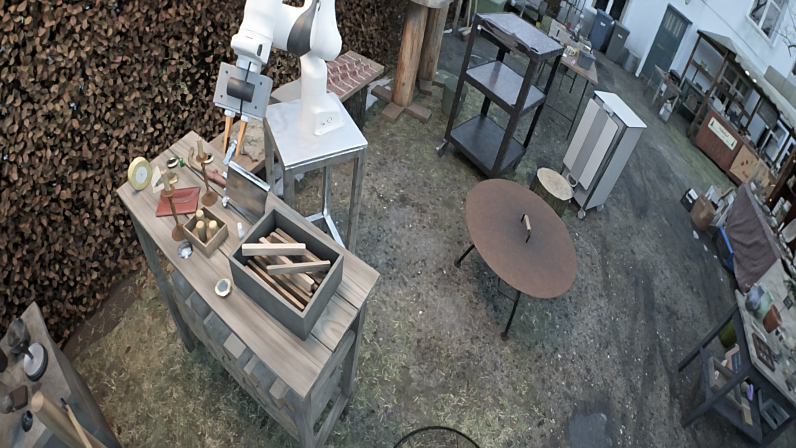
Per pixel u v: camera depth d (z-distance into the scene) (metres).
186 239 0.882
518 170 3.146
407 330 1.907
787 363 1.289
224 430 1.365
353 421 1.546
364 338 1.822
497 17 2.390
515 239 1.842
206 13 1.712
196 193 0.979
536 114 2.842
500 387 1.801
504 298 2.187
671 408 1.869
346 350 1.064
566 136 3.910
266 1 0.678
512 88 2.575
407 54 2.944
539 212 2.043
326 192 1.978
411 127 3.163
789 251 2.304
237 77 0.712
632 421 1.778
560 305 2.250
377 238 2.265
